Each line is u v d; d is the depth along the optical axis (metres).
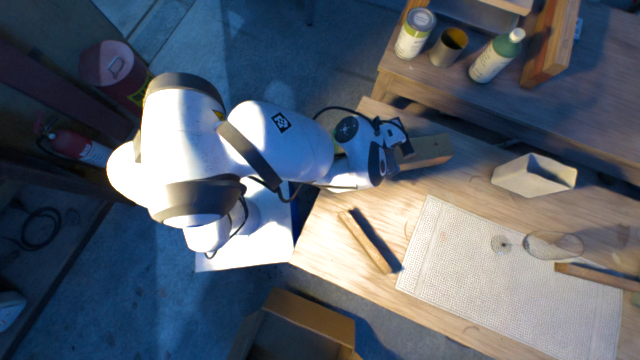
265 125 0.286
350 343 1.134
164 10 1.936
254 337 1.334
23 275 1.248
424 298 0.754
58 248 1.283
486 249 0.793
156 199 0.267
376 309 1.436
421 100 1.007
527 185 0.772
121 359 1.355
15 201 1.309
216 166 0.290
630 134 0.871
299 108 1.750
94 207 1.337
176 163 0.272
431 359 1.378
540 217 0.824
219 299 1.436
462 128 1.487
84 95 1.323
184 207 0.270
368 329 1.410
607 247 0.803
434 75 0.919
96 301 1.424
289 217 0.946
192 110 0.296
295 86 1.793
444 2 1.002
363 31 1.923
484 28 0.932
